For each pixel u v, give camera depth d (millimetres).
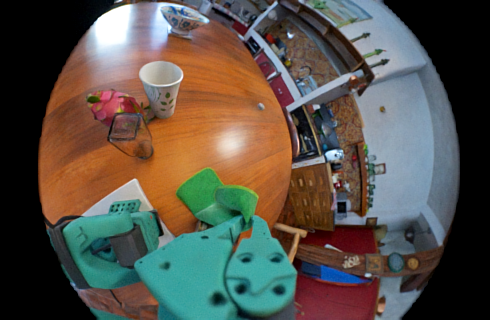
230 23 850
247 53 561
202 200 195
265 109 485
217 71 305
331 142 1412
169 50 164
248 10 794
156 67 87
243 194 99
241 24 917
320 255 1027
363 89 638
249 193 104
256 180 337
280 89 1349
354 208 1360
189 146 209
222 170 259
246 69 465
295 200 1851
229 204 100
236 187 103
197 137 225
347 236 1399
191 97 223
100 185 67
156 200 143
